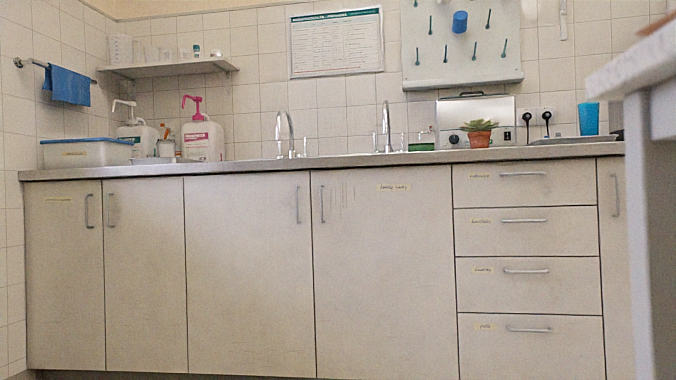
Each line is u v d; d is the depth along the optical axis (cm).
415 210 154.6
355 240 158.4
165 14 238.6
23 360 181.3
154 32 240.1
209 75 234.4
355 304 158.3
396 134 216.8
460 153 149.5
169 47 238.6
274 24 228.1
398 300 155.6
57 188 180.1
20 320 180.3
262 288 164.6
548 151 144.6
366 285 157.6
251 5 229.9
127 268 174.5
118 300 175.1
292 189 162.6
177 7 237.8
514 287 148.8
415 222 154.6
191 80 236.3
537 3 205.6
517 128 206.8
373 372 157.1
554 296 146.6
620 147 140.9
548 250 146.9
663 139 40.3
